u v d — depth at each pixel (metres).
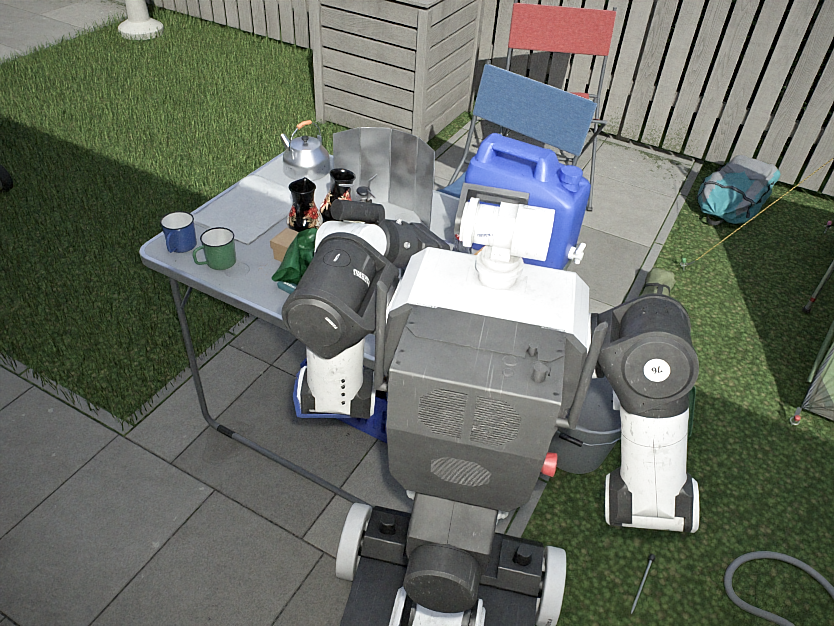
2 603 1.766
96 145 3.408
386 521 1.726
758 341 2.679
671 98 3.562
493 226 0.846
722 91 3.422
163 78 4.131
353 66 3.533
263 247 1.824
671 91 3.542
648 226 3.245
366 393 1.096
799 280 2.991
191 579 1.842
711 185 3.264
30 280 2.717
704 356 2.599
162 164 3.297
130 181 3.296
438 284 0.901
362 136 1.871
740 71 3.329
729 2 3.184
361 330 0.886
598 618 1.822
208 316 2.578
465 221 0.844
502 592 1.686
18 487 2.022
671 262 3.039
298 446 2.187
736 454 2.257
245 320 2.610
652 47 3.465
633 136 3.780
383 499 2.059
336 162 1.879
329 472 2.120
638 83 3.602
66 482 2.043
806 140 3.360
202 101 3.974
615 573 1.921
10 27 4.657
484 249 0.898
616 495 0.967
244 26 4.678
